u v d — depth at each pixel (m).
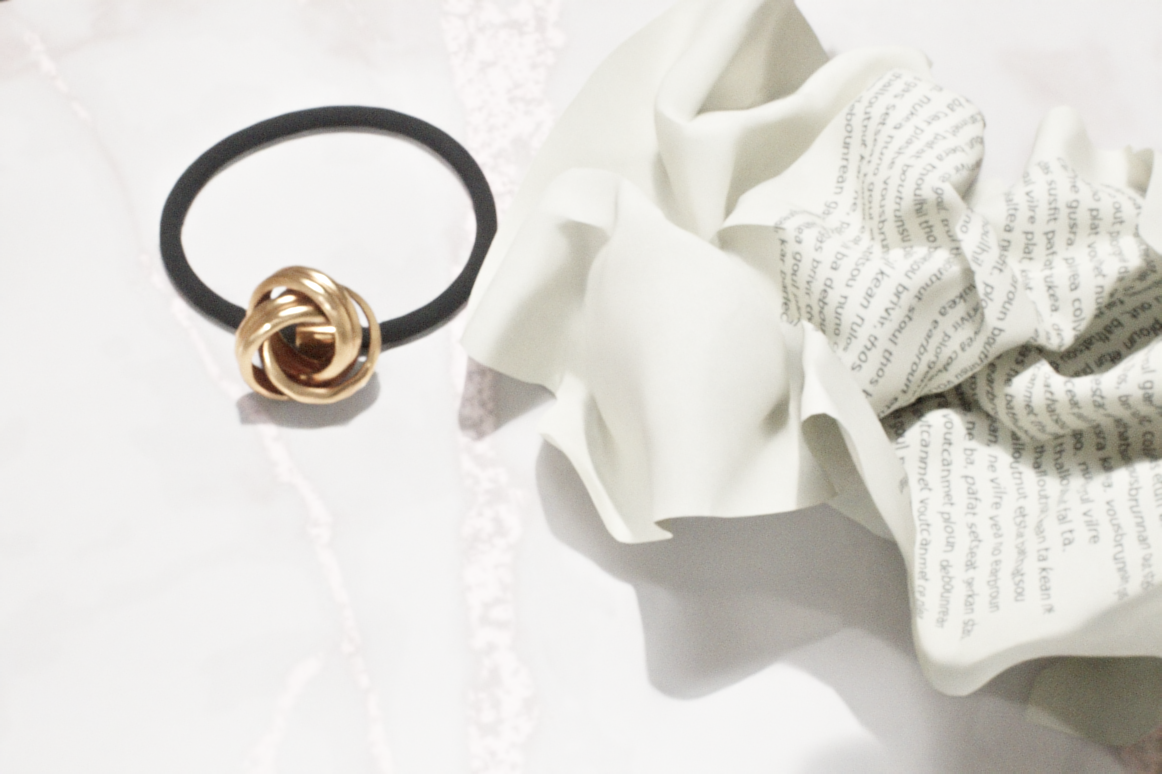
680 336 0.515
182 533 0.552
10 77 0.614
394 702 0.533
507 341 0.554
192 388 0.571
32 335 0.577
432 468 0.561
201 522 0.554
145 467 0.560
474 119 0.609
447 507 0.556
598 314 0.536
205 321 0.580
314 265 0.588
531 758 0.527
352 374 0.573
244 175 0.600
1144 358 0.545
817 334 0.522
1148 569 0.532
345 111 0.604
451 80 0.615
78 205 0.595
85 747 0.527
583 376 0.566
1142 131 0.610
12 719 0.530
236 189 0.598
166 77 0.615
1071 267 0.569
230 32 0.622
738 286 0.517
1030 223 0.565
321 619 0.542
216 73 0.615
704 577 0.548
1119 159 0.602
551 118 0.610
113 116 0.608
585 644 0.540
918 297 0.549
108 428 0.565
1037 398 0.551
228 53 0.618
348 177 0.600
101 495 0.557
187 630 0.540
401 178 0.600
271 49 0.619
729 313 0.516
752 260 0.566
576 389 0.568
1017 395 0.554
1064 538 0.543
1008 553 0.547
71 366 0.573
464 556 0.550
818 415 0.535
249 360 0.556
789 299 0.563
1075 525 0.544
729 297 0.516
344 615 0.543
